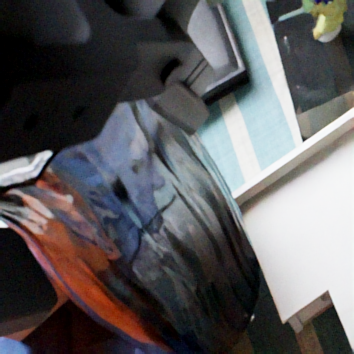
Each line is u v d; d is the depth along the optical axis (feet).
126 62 0.266
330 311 1.022
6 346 1.019
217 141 1.125
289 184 0.822
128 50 0.274
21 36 0.214
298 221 0.806
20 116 0.211
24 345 1.018
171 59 0.335
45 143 0.241
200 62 0.423
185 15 0.351
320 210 0.809
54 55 0.223
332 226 0.802
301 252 0.794
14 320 0.406
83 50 0.243
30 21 0.217
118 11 0.326
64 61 0.227
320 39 1.020
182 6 0.340
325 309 0.981
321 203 0.812
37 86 0.208
